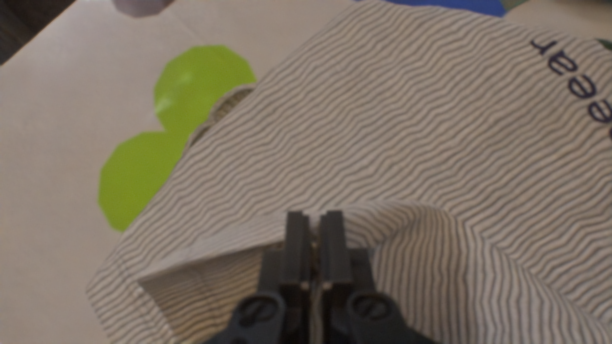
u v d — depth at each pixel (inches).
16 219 8.65
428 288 7.07
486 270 6.90
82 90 9.20
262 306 4.09
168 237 8.00
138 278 6.30
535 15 8.58
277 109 8.21
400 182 7.64
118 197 8.55
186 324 7.30
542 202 7.46
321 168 7.87
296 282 4.17
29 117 9.17
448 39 7.86
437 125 7.77
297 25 9.05
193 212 7.95
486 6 8.73
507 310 6.63
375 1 8.32
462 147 7.67
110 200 8.55
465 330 6.78
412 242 7.05
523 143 7.55
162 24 9.39
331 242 4.81
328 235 4.94
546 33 7.64
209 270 6.85
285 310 3.95
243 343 3.56
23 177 8.86
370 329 3.71
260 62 8.94
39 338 8.04
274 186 7.85
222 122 8.27
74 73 9.32
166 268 6.17
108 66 9.27
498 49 7.69
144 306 7.84
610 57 7.35
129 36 9.40
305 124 8.10
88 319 8.04
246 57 8.99
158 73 9.11
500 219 7.49
